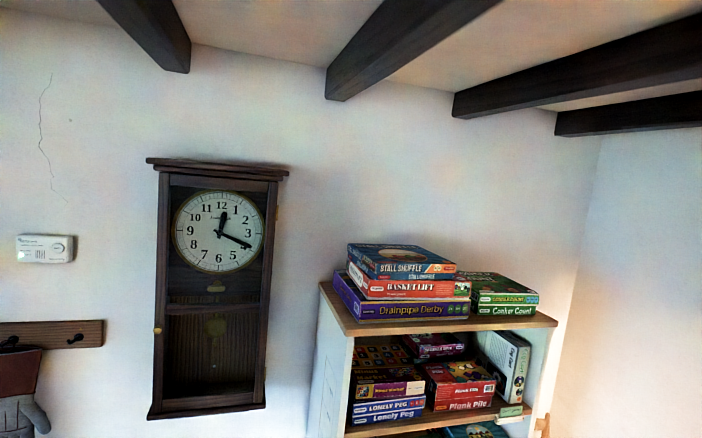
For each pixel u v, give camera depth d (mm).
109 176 955
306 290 1169
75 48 889
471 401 1024
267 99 1040
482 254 1351
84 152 930
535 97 866
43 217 926
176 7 738
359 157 1149
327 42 852
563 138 1375
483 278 1143
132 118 949
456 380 1010
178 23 783
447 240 1296
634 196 1300
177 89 969
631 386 1271
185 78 970
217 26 822
